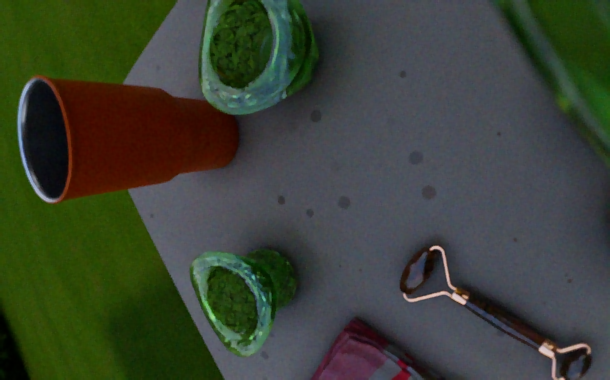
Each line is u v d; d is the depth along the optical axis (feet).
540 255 0.733
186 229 1.362
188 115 0.937
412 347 0.954
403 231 0.896
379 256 0.948
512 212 0.748
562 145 0.665
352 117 0.901
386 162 0.880
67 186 0.688
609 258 0.655
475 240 0.805
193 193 1.293
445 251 0.850
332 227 1.007
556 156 0.676
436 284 0.880
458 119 0.767
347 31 0.855
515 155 0.720
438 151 0.807
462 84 0.745
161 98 0.862
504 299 0.796
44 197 0.768
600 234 0.658
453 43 0.733
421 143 0.824
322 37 0.893
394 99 0.834
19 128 0.776
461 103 0.755
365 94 0.869
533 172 0.707
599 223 0.655
